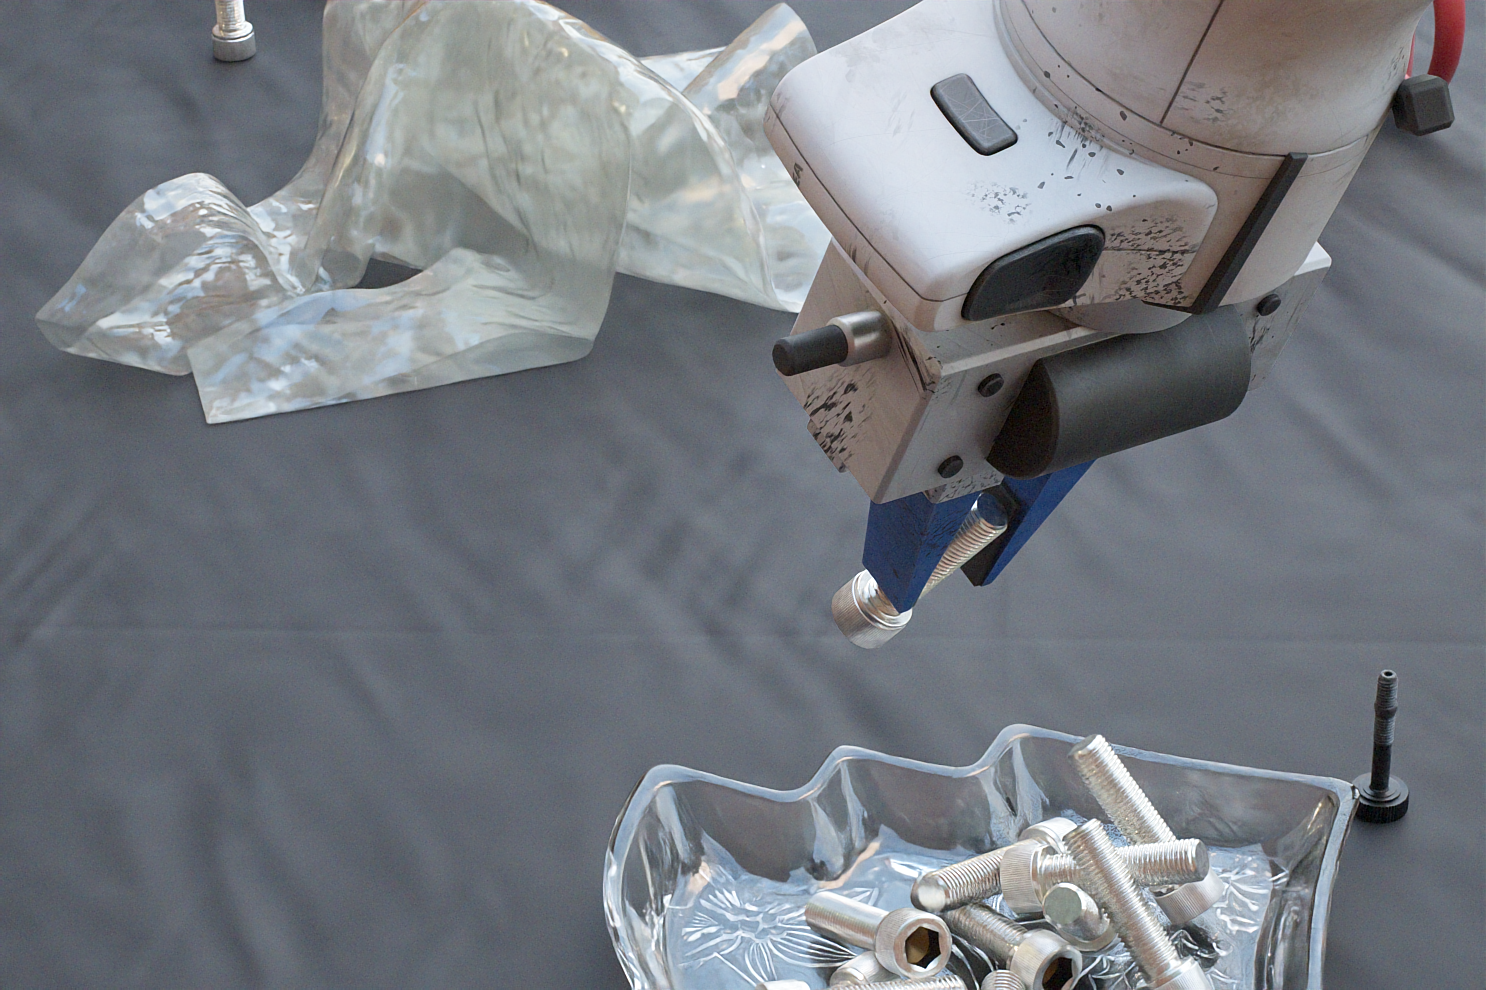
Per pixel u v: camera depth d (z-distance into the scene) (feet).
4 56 4.876
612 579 3.684
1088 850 2.990
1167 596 3.621
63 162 4.582
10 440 3.973
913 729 3.436
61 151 4.610
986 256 2.296
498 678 3.535
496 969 3.143
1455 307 4.123
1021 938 3.034
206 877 3.272
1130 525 3.740
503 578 3.693
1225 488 3.797
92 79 4.800
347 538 3.771
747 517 3.779
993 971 3.019
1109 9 2.304
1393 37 2.313
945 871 3.063
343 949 3.175
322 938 3.189
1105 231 2.341
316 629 3.622
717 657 3.554
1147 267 2.383
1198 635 3.558
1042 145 2.342
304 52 4.852
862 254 2.333
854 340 2.464
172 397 4.044
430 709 3.493
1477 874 3.211
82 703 3.522
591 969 3.139
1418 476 3.804
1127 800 3.088
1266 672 3.498
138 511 3.832
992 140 2.336
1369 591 3.616
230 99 4.729
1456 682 3.472
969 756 3.395
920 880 3.072
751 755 3.408
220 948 3.182
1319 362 4.023
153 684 3.547
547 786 3.376
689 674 3.530
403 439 3.945
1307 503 3.765
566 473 3.870
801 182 2.371
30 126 4.679
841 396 2.551
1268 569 3.658
